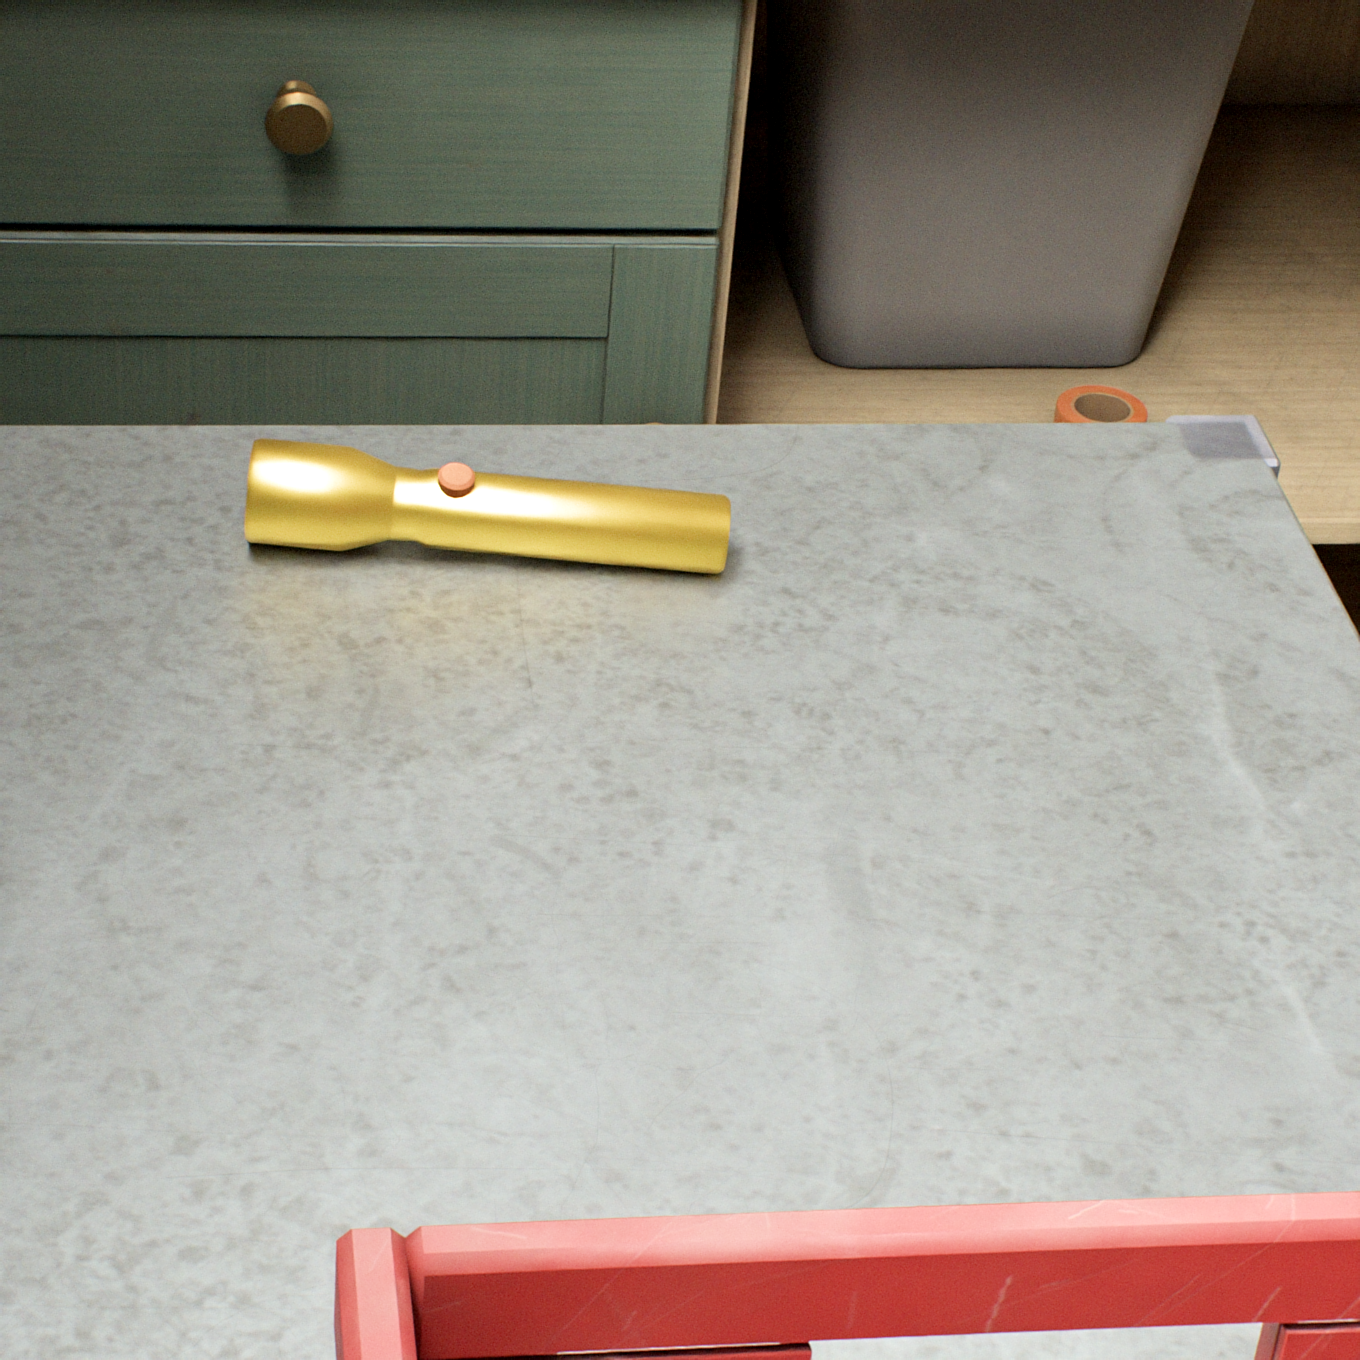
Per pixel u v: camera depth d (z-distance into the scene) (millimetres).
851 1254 647
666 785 1045
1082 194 2027
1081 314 2084
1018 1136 927
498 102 1724
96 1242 868
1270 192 2336
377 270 1766
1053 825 1043
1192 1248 658
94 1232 871
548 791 1038
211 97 1701
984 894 1013
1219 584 1163
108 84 1690
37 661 1073
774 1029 955
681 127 1745
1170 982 986
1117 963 991
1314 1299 671
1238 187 2339
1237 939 1004
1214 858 1036
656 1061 940
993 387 2088
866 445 1221
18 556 1121
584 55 1715
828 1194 902
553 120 1733
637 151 1750
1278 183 2348
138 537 1136
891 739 1074
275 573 1124
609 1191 897
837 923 996
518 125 1732
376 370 1804
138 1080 918
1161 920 1009
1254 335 2168
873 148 1987
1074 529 1185
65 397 1789
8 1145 894
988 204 2023
